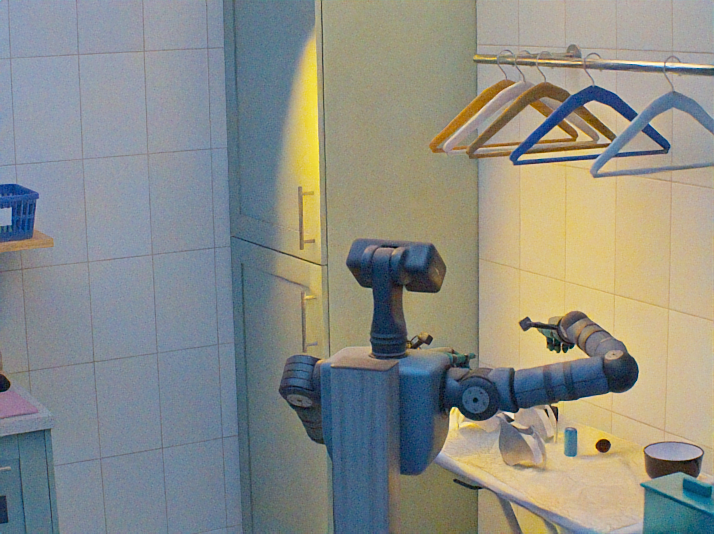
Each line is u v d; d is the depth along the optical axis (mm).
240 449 4186
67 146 3799
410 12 3575
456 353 3198
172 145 3953
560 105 2788
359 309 3635
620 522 2599
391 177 3622
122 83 3850
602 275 3318
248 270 4003
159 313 4012
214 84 3987
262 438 4045
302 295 3583
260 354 3990
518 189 3596
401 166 3632
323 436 2646
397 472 2558
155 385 4040
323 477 3684
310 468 3770
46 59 3730
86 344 3915
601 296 3330
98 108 3826
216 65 3981
